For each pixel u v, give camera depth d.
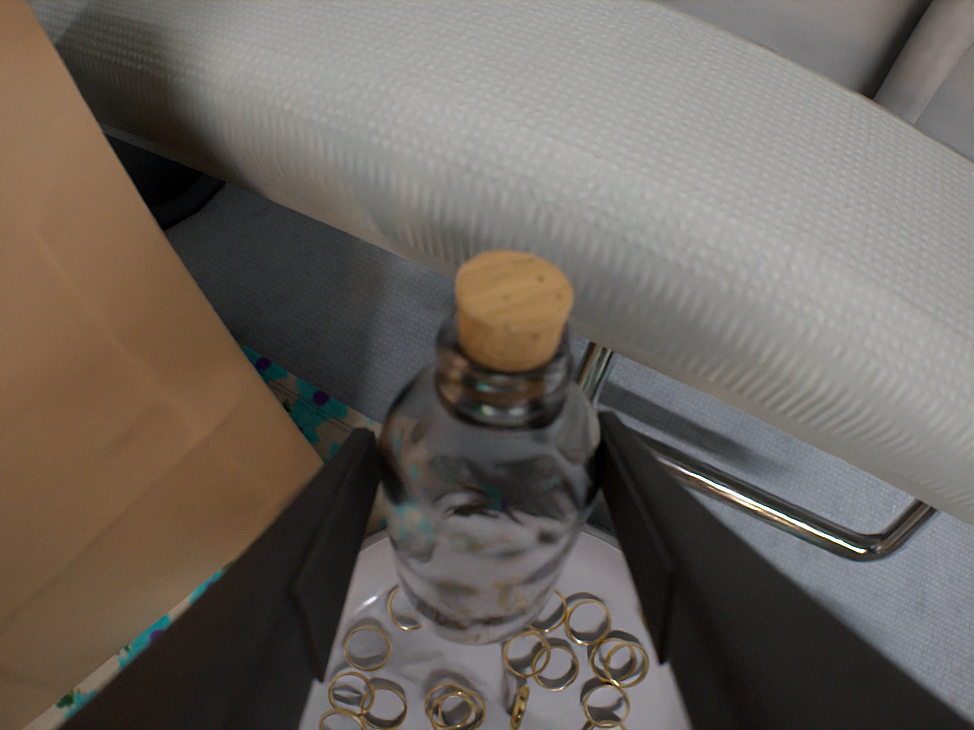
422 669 0.223
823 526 0.179
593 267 0.128
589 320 0.146
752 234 0.117
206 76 0.145
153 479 0.156
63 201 0.101
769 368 0.124
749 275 0.116
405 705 0.212
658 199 0.121
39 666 0.172
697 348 0.132
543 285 0.079
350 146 0.136
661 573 0.067
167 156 0.191
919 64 0.153
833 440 0.139
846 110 0.138
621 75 0.138
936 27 0.141
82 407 0.120
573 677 0.218
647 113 0.131
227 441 0.176
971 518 0.132
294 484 0.237
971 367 0.105
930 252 0.116
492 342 0.076
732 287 0.117
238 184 0.183
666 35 0.147
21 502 0.119
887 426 0.117
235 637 0.056
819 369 0.117
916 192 0.125
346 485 0.094
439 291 0.312
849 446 0.133
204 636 0.056
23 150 0.092
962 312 0.109
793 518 0.181
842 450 0.141
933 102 0.174
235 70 0.143
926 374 0.107
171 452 0.157
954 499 0.125
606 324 0.143
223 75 0.144
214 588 0.065
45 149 0.095
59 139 0.097
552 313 0.075
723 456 0.273
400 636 0.228
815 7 0.175
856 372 0.113
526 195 0.126
